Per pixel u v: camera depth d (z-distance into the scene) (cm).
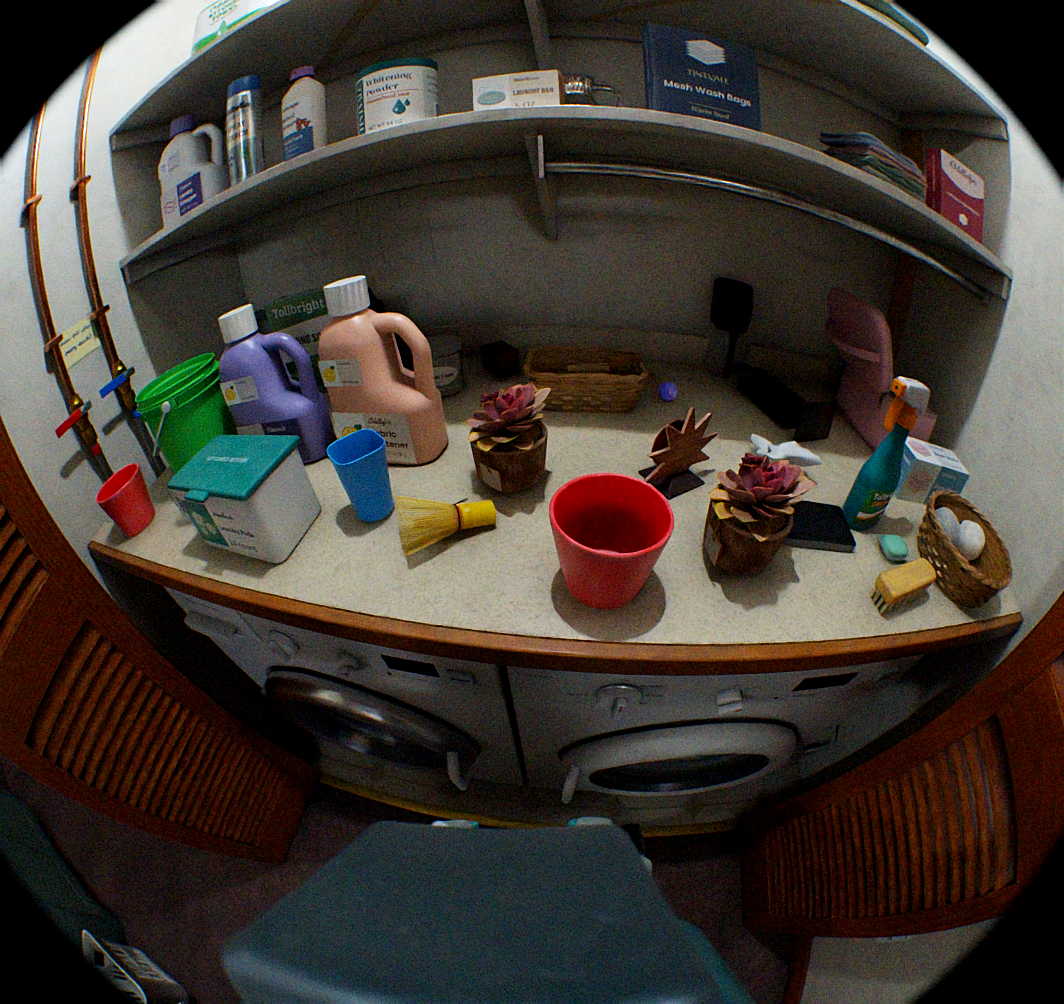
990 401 36.3
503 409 46.2
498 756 74.7
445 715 60.0
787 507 33.7
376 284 85.1
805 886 42.9
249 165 37.4
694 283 76.0
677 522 47.8
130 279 45.9
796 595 38.4
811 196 52.8
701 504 50.0
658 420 65.7
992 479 37.8
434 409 54.9
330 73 43.4
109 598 48.1
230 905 54.9
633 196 65.3
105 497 45.5
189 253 60.1
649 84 29.0
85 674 32.7
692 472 52.7
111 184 28.4
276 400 53.3
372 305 69.3
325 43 30.5
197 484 38.8
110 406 51.5
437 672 47.3
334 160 38.6
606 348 71.6
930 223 26.5
